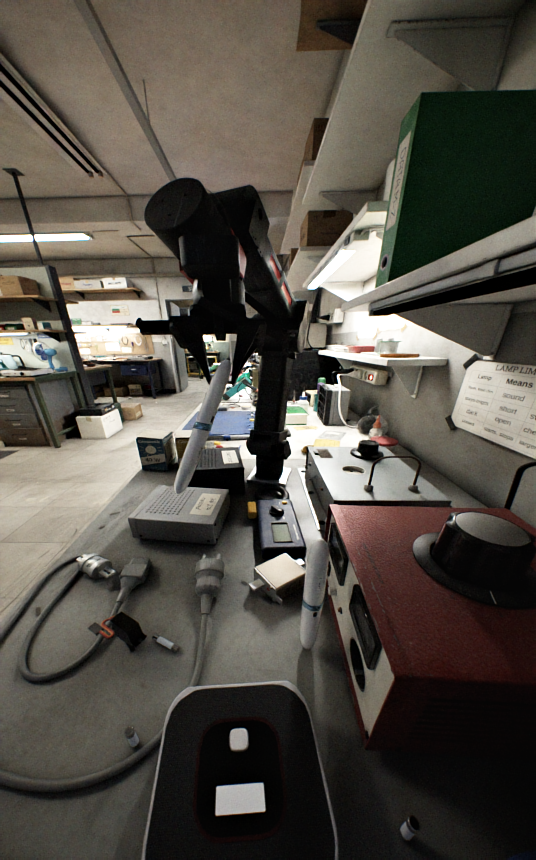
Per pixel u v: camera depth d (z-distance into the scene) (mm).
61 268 4704
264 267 387
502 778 203
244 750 196
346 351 1058
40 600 350
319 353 1352
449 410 643
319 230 1190
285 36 1306
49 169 2267
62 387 2924
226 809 171
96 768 211
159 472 695
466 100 345
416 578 232
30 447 2741
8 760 215
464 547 218
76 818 188
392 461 583
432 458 707
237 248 230
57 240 3614
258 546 438
